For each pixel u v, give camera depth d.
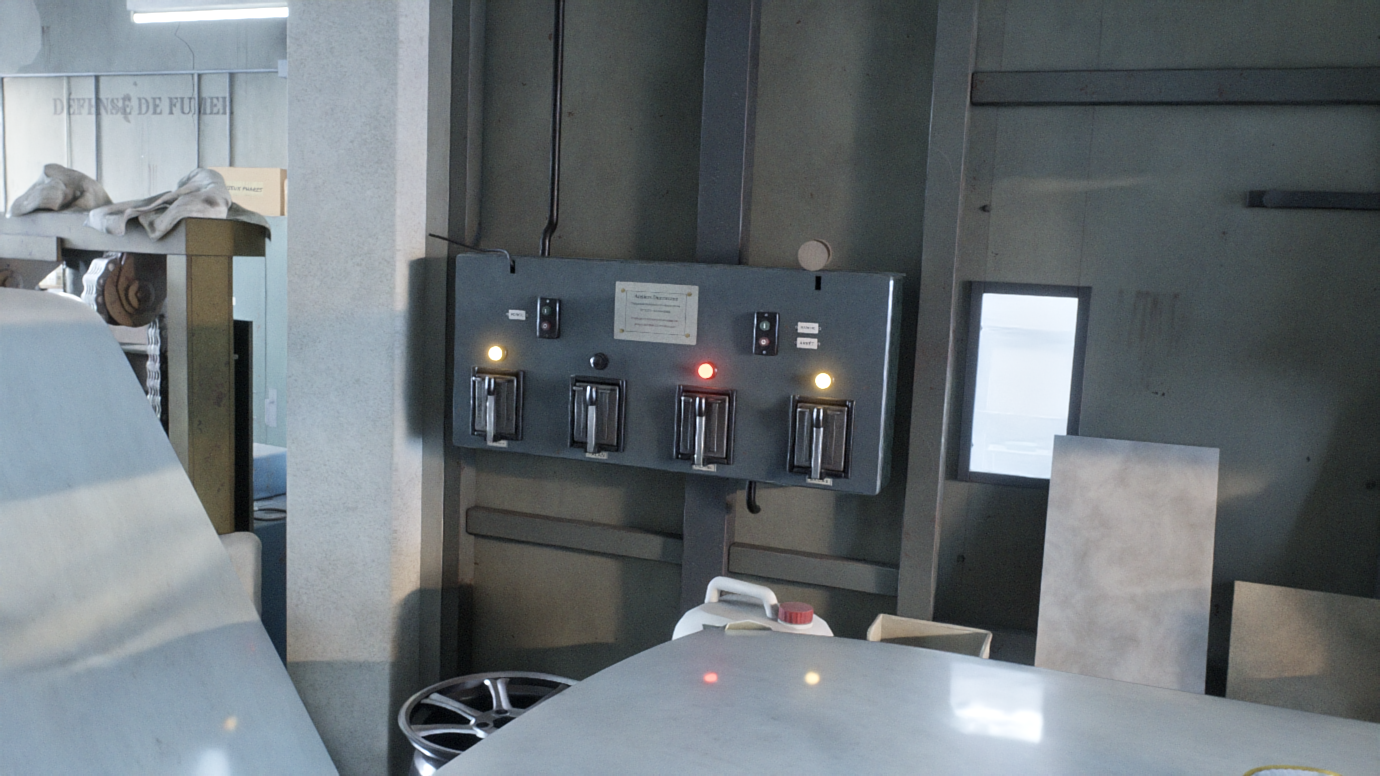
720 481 2.429
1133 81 2.079
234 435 2.954
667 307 2.299
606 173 2.527
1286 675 2.017
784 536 2.461
